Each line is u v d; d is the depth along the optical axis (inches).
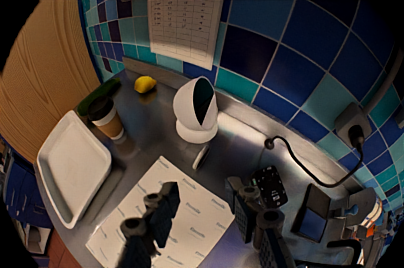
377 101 3.41
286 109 10.69
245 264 6.51
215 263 6.55
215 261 6.65
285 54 7.39
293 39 6.20
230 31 8.22
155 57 14.17
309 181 10.86
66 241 4.08
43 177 5.43
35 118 11.96
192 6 7.39
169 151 11.18
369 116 5.00
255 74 10.06
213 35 8.95
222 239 7.73
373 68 2.76
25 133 9.04
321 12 3.36
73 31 12.17
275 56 7.96
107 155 8.52
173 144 11.60
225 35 8.68
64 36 10.69
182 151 11.34
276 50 7.57
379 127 4.36
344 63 4.70
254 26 7.02
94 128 11.27
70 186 7.36
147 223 2.31
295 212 9.05
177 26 9.51
